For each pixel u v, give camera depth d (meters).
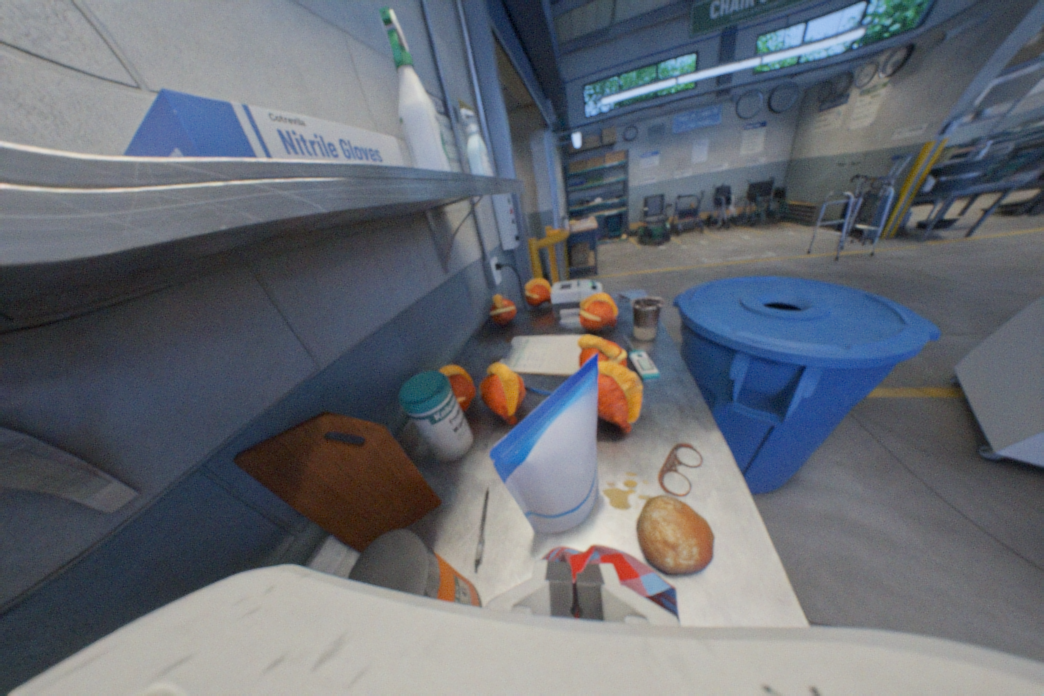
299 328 0.373
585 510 0.366
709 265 3.397
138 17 0.199
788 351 0.622
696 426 0.469
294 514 0.346
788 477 0.926
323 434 0.292
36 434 0.155
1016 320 0.929
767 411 0.762
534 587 0.072
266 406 0.325
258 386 0.317
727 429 0.901
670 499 0.330
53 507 0.160
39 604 0.155
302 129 0.184
